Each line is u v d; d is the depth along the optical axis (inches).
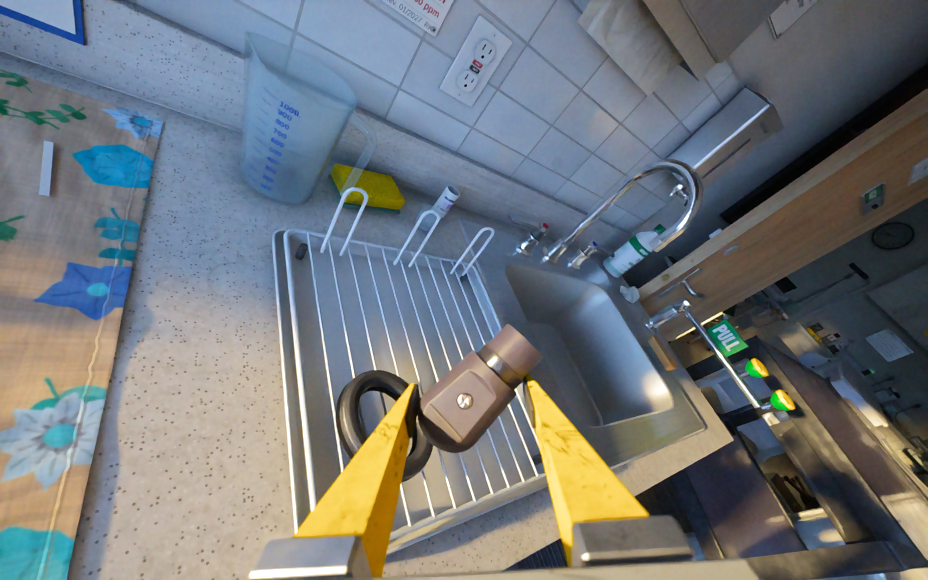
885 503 31.57
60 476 8.86
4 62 14.50
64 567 8.11
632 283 58.49
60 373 9.99
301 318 15.24
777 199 35.68
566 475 4.86
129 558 8.78
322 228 19.39
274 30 17.50
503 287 26.52
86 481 9.06
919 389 136.22
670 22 19.21
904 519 32.10
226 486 10.65
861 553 30.39
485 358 7.26
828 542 55.00
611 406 36.46
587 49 23.27
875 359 145.40
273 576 3.78
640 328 37.64
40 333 10.22
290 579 3.75
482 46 20.83
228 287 14.35
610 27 19.95
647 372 34.32
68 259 11.68
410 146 24.24
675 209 43.43
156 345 11.75
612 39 20.54
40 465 8.78
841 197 38.76
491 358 7.20
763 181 44.50
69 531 8.44
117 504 9.19
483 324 22.35
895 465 45.47
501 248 30.10
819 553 32.36
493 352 7.25
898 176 39.39
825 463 33.92
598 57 23.97
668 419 29.26
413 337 18.31
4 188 11.84
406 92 21.92
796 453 37.21
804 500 121.50
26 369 9.65
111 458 9.62
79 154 13.97
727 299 61.09
